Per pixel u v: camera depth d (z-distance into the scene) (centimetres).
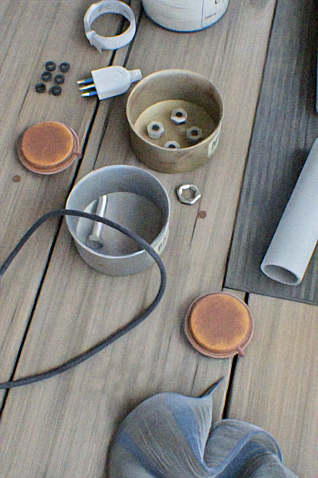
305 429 62.9
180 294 68.5
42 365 65.7
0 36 82.4
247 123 76.7
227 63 80.2
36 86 78.6
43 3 84.5
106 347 66.4
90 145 75.9
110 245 70.5
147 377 65.1
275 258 65.4
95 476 61.5
